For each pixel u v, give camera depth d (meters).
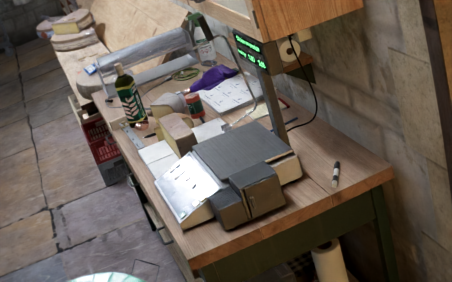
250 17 1.776
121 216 3.966
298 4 1.762
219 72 2.993
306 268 2.707
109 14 5.341
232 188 1.969
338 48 2.136
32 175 4.881
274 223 1.920
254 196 1.901
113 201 4.167
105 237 3.791
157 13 4.228
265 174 1.918
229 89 2.891
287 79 2.723
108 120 3.007
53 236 3.963
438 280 2.052
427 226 2.012
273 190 1.917
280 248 2.001
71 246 3.798
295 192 2.026
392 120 1.980
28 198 4.537
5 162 5.270
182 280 3.225
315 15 1.789
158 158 2.433
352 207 2.049
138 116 2.805
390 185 2.169
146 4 4.527
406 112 1.842
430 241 2.007
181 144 2.296
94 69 3.946
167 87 3.176
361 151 2.139
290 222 1.938
